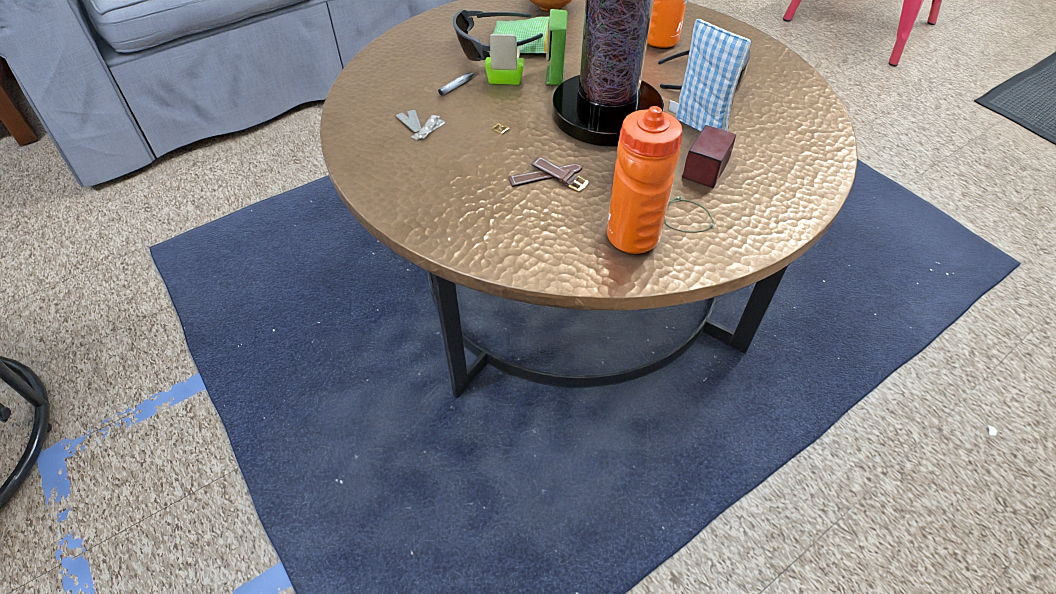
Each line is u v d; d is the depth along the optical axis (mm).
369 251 1422
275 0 1529
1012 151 1711
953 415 1159
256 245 1433
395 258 1408
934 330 1285
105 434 1121
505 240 837
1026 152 1710
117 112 1475
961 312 1317
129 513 1026
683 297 790
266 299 1328
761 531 1018
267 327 1279
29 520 1013
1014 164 1672
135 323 1290
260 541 1001
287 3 1566
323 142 978
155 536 1002
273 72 1660
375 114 1028
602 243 835
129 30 1379
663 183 734
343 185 910
